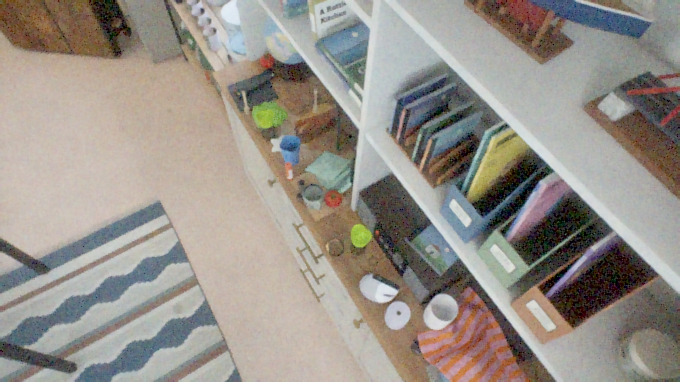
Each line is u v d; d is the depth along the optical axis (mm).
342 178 1425
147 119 2593
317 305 2055
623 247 821
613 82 618
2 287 2063
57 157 2444
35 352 1628
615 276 865
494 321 1206
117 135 2530
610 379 772
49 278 2089
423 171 970
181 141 2517
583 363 784
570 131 572
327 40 1130
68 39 2709
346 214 1399
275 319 2018
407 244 1203
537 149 571
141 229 2227
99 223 2245
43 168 2406
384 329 1220
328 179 1409
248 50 1683
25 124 2555
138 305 2032
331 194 1377
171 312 2019
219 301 2055
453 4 698
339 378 1896
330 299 1719
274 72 1674
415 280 1190
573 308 831
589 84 615
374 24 780
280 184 1464
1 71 2760
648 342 749
